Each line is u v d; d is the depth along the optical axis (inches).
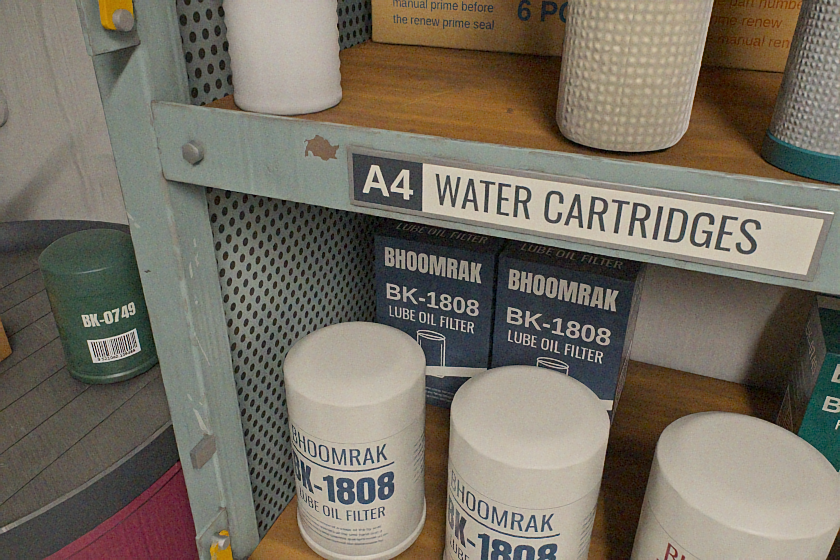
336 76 15.53
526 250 24.45
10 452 24.19
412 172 12.66
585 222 11.82
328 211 24.06
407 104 15.95
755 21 18.31
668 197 11.11
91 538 22.03
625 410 28.24
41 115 39.03
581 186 11.56
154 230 16.04
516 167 11.93
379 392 18.79
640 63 11.73
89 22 12.65
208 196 17.77
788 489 15.45
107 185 39.56
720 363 30.11
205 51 16.63
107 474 21.27
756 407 28.43
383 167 12.85
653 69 11.77
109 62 14.30
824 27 11.01
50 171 40.84
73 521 20.94
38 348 29.62
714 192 10.87
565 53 12.70
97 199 40.41
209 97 17.08
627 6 11.38
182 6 15.64
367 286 28.52
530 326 24.91
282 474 24.58
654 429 27.24
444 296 25.73
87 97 37.10
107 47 13.13
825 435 22.80
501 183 12.09
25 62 37.66
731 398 28.93
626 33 11.57
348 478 19.80
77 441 24.63
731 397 28.99
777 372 29.30
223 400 19.05
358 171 13.10
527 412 17.65
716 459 16.24
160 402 26.55
